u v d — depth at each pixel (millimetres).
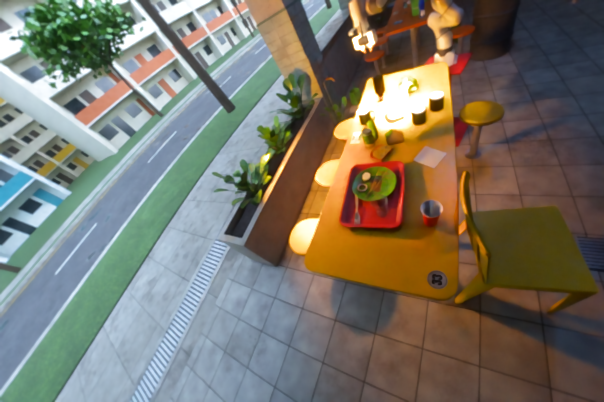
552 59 1878
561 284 712
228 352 1633
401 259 785
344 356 1277
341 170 1221
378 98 1505
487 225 967
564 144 1376
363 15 1100
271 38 2067
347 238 947
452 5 1166
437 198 858
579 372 787
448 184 870
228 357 1606
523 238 861
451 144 981
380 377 1128
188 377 1642
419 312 1240
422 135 1101
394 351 1176
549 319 934
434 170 942
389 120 1277
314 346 1393
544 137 1478
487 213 998
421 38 3452
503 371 909
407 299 1316
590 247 1004
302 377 1302
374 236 893
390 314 1309
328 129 2693
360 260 859
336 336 1373
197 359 1712
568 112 1494
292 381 1311
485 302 1108
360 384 1148
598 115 1367
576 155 1296
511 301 1052
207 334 1826
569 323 889
